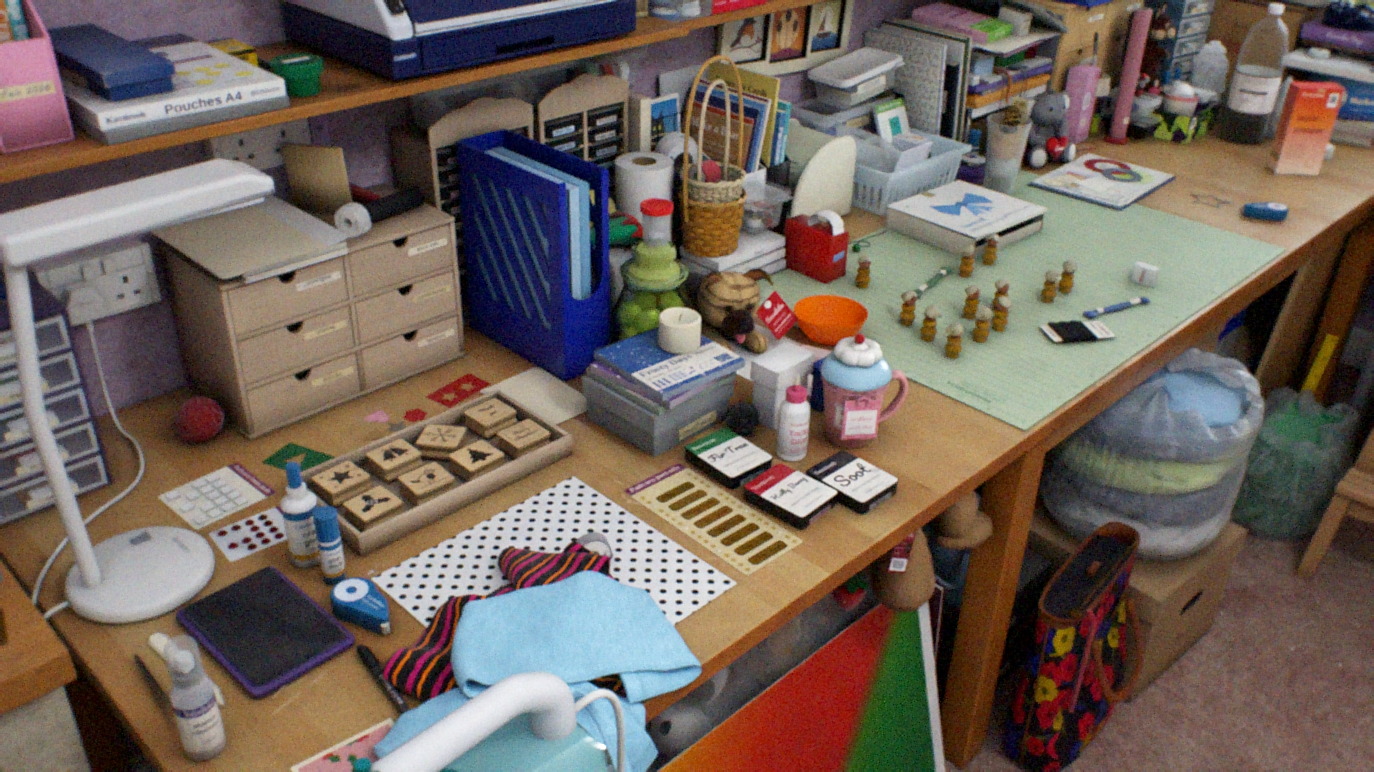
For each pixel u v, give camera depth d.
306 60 1.412
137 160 1.562
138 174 1.570
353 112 1.766
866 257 2.054
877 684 1.846
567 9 1.614
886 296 2.053
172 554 1.350
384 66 1.466
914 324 1.961
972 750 2.082
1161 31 2.848
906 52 2.528
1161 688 2.281
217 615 1.276
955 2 2.811
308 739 1.148
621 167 1.950
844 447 1.631
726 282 1.809
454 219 1.827
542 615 1.238
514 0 1.550
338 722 1.168
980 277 2.133
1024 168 2.667
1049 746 2.034
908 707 1.917
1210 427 2.064
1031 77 2.726
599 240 1.734
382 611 1.277
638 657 1.217
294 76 1.391
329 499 1.461
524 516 1.470
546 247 1.692
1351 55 2.853
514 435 1.575
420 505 1.437
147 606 1.282
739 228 2.039
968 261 2.113
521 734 0.917
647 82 2.180
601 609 1.253
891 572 1.610
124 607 1.276
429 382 1.756
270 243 1.568
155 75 1.279
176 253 1.574
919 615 1.907
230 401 1.608
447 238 1.721
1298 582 2.576
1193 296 2.087
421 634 1.282
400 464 1.513
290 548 1.364
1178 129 2.849
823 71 2.450
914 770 1.955
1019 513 1.814
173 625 1.283
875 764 1.871
